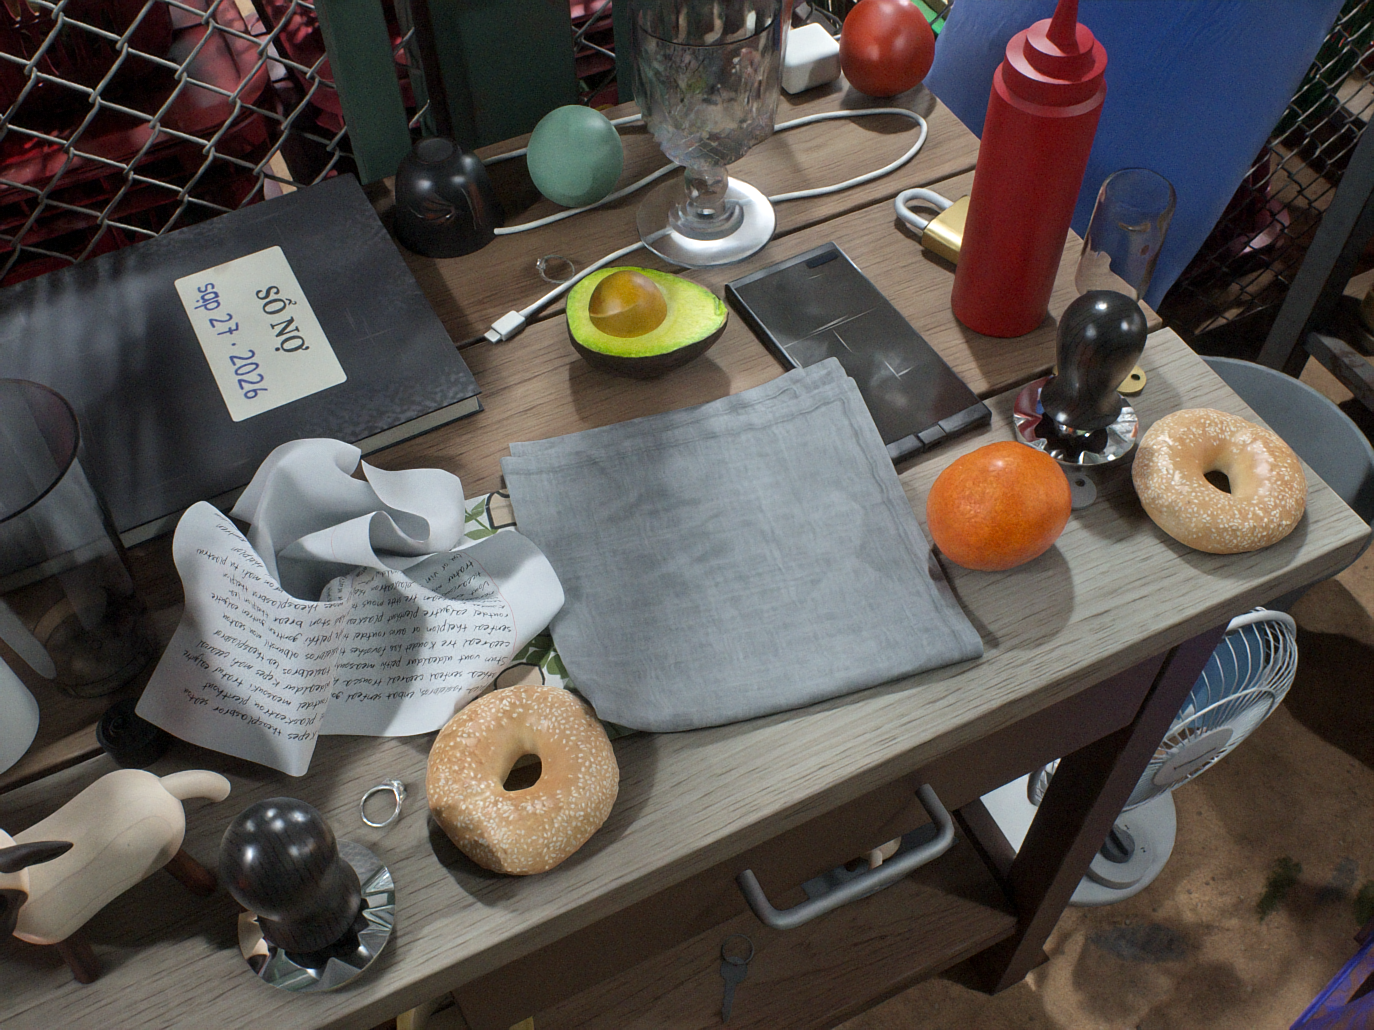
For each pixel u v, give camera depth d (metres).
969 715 0.614
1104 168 1.027
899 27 0.846
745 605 0.646
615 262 0.804
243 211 0.811
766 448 0.707
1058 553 0.668
